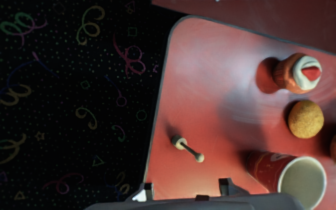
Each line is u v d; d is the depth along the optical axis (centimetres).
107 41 109.6
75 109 107.7
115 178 114.1
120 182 114.8
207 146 44.3
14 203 103.5
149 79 115.6
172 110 42.2
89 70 108.3
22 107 102.2
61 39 104.6
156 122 41.6
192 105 43.1
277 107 47.8
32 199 105.3
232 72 44.8
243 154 46.4
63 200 108.6
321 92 50.4
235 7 75.9
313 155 50.8
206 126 44.1
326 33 85.6
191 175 43.8
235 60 44.8
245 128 46.2
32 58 102.1
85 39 107.1
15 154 102.5
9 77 100.3
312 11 83.5
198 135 43.8
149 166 41.7
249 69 45.7
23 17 100.4
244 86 45.6
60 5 103.7
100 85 109.9
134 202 22.7
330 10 85.5
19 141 102.6
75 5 105.3
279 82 45.3
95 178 111.7
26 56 101.5
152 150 41.7
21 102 102.0
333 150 48.4
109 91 111.1
